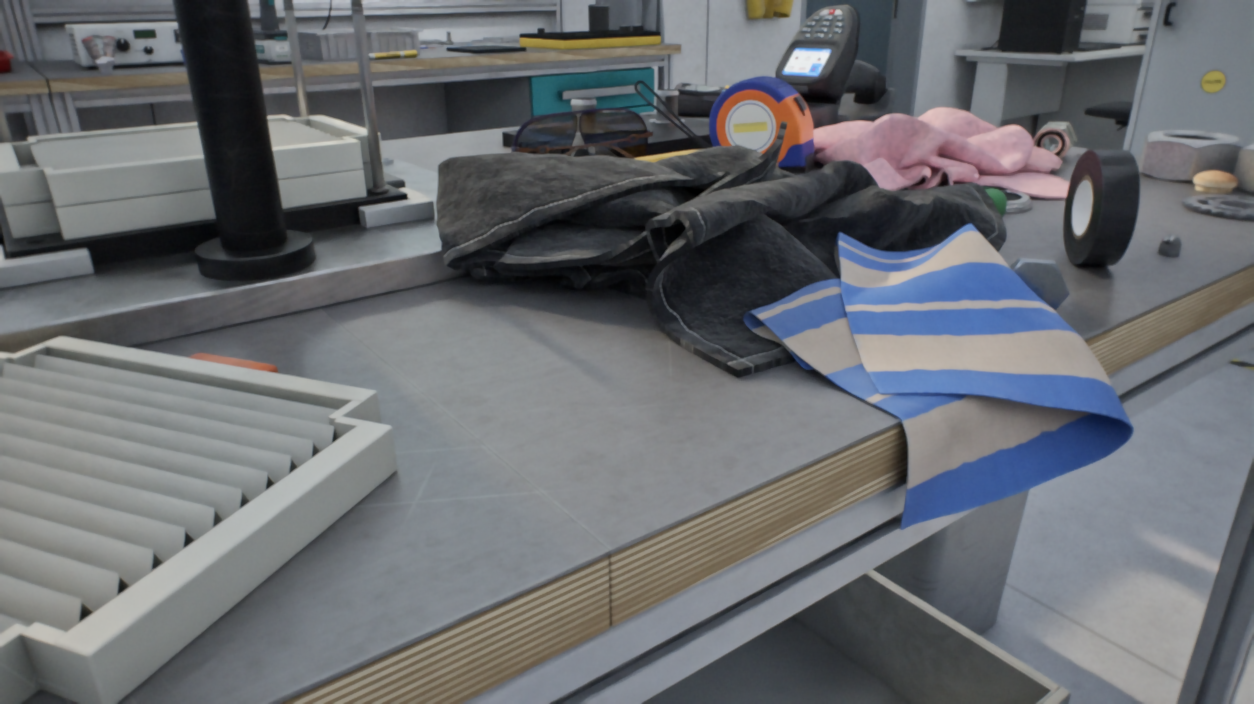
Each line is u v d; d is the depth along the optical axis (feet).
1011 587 5.304
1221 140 2.351
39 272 1.437
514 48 8.277
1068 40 14.718
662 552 0.887
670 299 1.382
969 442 1.157
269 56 7.024
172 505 0.842
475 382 1.206
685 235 1.362
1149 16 16.794
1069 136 2.666
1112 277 1.610
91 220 1.508
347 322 1.436
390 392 1.179
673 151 2.891
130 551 0.771
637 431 1.066
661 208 1.570
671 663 0.955
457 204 1.653
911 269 1.452
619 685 0.912
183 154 1.670
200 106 1.376
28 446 0.957
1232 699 2.893
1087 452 1.221
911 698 3.447
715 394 1.161
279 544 0.811
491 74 8.182
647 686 0.942
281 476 0.920
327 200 1.743
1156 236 1.871
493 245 1.566
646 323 1.414
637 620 0.898
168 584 0.705
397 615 0.754
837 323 1.293
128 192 1.528
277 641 0.725
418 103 10.325
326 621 0.748
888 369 1.201
